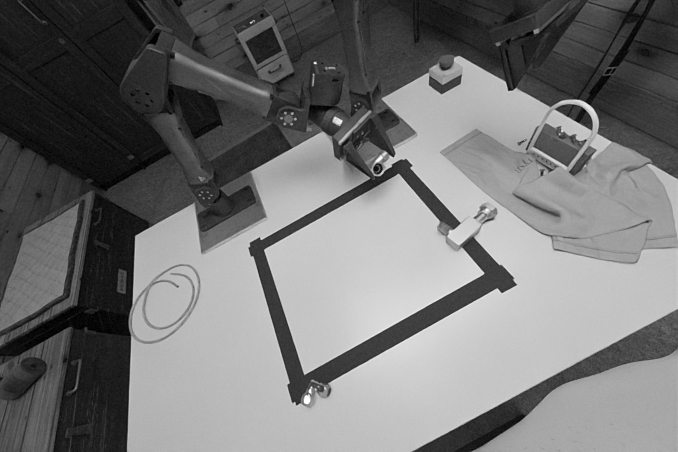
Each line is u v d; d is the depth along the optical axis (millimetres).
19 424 973
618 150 546
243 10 2324
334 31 2753
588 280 457
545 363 420
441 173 647
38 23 1592
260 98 492
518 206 549
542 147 557
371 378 477
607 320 424
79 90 1902
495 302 480
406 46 2320
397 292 538
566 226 485
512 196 565
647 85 1248
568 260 480
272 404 501
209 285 679
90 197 1614
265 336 570
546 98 1631
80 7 1617
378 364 484
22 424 970
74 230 1457
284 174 803
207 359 582
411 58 2215
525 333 446
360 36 523
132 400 584
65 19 1628
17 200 1798
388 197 656
